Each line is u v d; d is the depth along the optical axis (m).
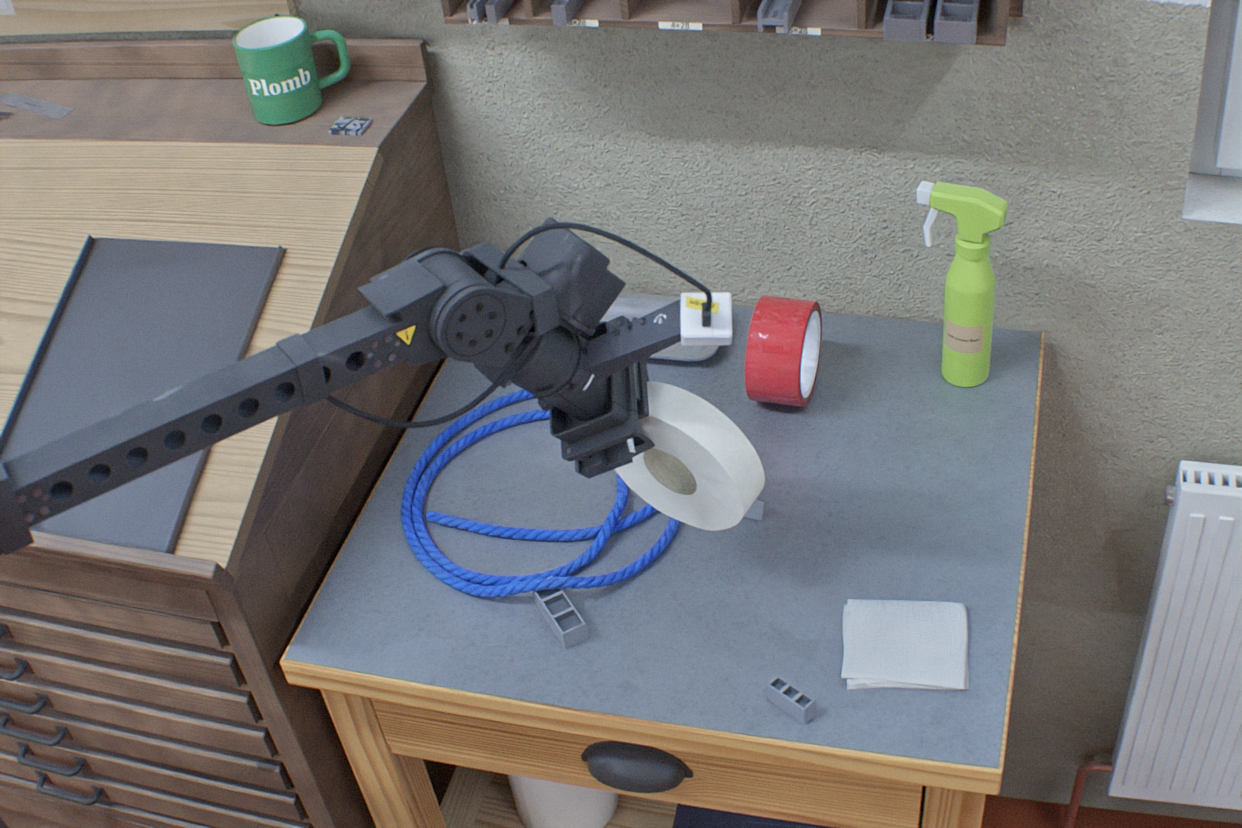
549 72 1.504
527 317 1.030
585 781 1.341
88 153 1.498
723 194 1.552
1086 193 1.433
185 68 1.580
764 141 1.494
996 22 1.241
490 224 1.660
